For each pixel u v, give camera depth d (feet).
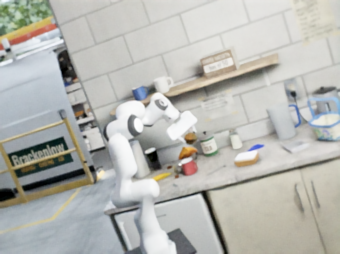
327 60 9.840
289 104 10.255
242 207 9.072
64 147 23.301
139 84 10.839
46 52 22.883
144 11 10.352
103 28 10.648
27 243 18.454
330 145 8.620
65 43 10.922
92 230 17.329
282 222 8.986
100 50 10.807
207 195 9.228
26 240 18.808
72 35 10.850
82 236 17.132
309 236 8.951
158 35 10.432
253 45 10.066
